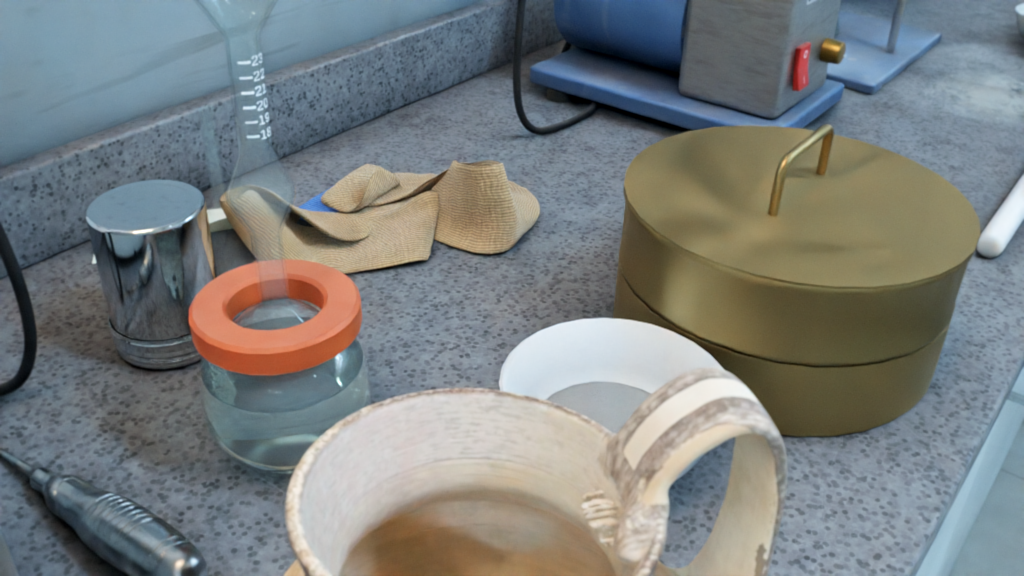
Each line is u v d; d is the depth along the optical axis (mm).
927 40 1115
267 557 455
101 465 504
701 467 515
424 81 940
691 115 860
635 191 563
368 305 639
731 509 333
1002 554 1649
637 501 288
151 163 721
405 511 348
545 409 328
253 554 456
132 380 566
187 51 737
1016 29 1207
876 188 574
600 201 773
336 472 306
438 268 680
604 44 928
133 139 701
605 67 950
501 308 639
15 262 498
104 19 672
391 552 393
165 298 547
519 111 846
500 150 851
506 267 684
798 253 506
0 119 637
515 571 401
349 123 877
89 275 662
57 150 668
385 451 324
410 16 924
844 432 536
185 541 426
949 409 560
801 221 535
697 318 523
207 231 559
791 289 485
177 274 544
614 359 549
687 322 529
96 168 684
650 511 283
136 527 428
